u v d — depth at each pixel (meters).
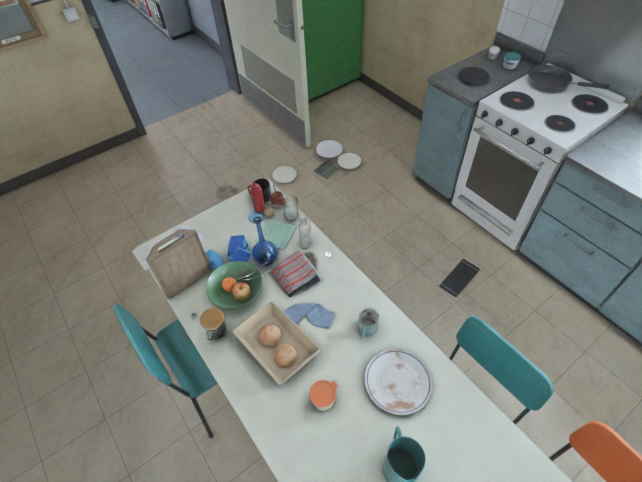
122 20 5.352
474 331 1.722
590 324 2.577
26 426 2.308
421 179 3.379
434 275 2.832
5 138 3.214
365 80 4.249
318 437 1.527
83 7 3.015
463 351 2.496
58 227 3.205
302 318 1.825
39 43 2.986
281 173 3.481
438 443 1.502
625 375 2.379
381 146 3.673
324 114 3.987
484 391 2.348
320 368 1.686
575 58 2.546
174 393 2.395
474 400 1.591
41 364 2.527
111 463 2.180
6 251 3.075
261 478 2.116
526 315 2.628
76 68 3.220
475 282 2.788
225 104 4.139
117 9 5.558
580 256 2.436
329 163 3.474
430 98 2.780
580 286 2.539
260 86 3.776
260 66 3.589
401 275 2.840
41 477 2.150
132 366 2.502
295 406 1.597
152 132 3.897
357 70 4.186
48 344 2.607
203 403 2.355
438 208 3.204
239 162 3.601
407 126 3.835
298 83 3.252
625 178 2.081
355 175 3.457
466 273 2.831
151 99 4.232
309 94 3.994
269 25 3.160
